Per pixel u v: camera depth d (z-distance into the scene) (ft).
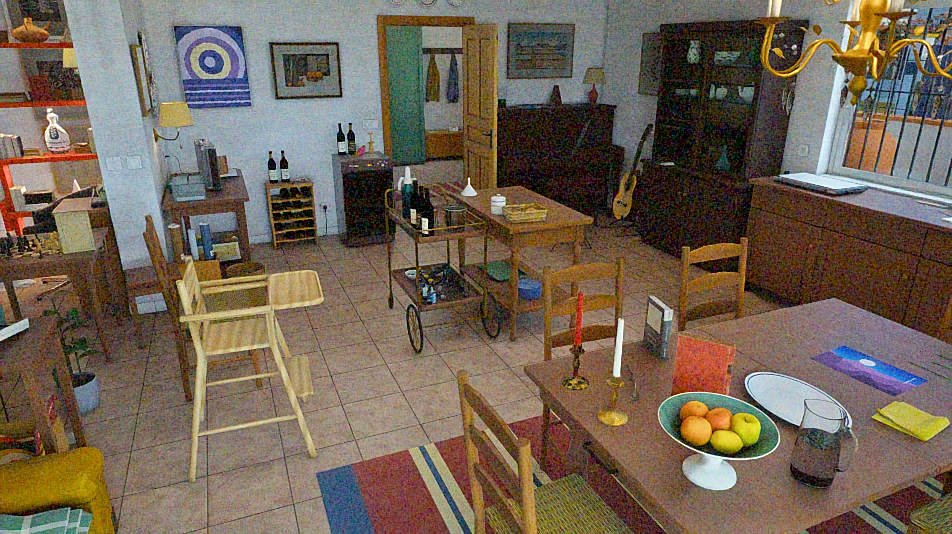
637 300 15.230
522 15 20.685
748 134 15.312
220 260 15.907
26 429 8.536
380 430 10.106
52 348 8.345
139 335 12.732
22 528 6.119
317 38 18.387
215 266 14.240
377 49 19.177
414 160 32.159
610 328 8.750
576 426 6.342
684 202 17.423
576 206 22.595
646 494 5.164
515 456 4.737
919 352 7.450
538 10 20.851
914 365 7.148
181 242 13.908
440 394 11.145
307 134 19.174
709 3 17.439
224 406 10.780
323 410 10.660
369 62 19.208
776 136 15.529
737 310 9.665
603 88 22.713
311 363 12.232
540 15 20.938
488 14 20.212
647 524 8.101
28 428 8.542
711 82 16.212
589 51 22.118
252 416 10.489
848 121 14.502
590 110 21.468
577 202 22.633
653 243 19.192
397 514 8.277
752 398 6.485
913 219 11.455
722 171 16.279
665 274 16.950
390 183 18.835
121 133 13.155
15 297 12.878
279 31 17.919
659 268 17.405
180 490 8.749
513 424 10.235
